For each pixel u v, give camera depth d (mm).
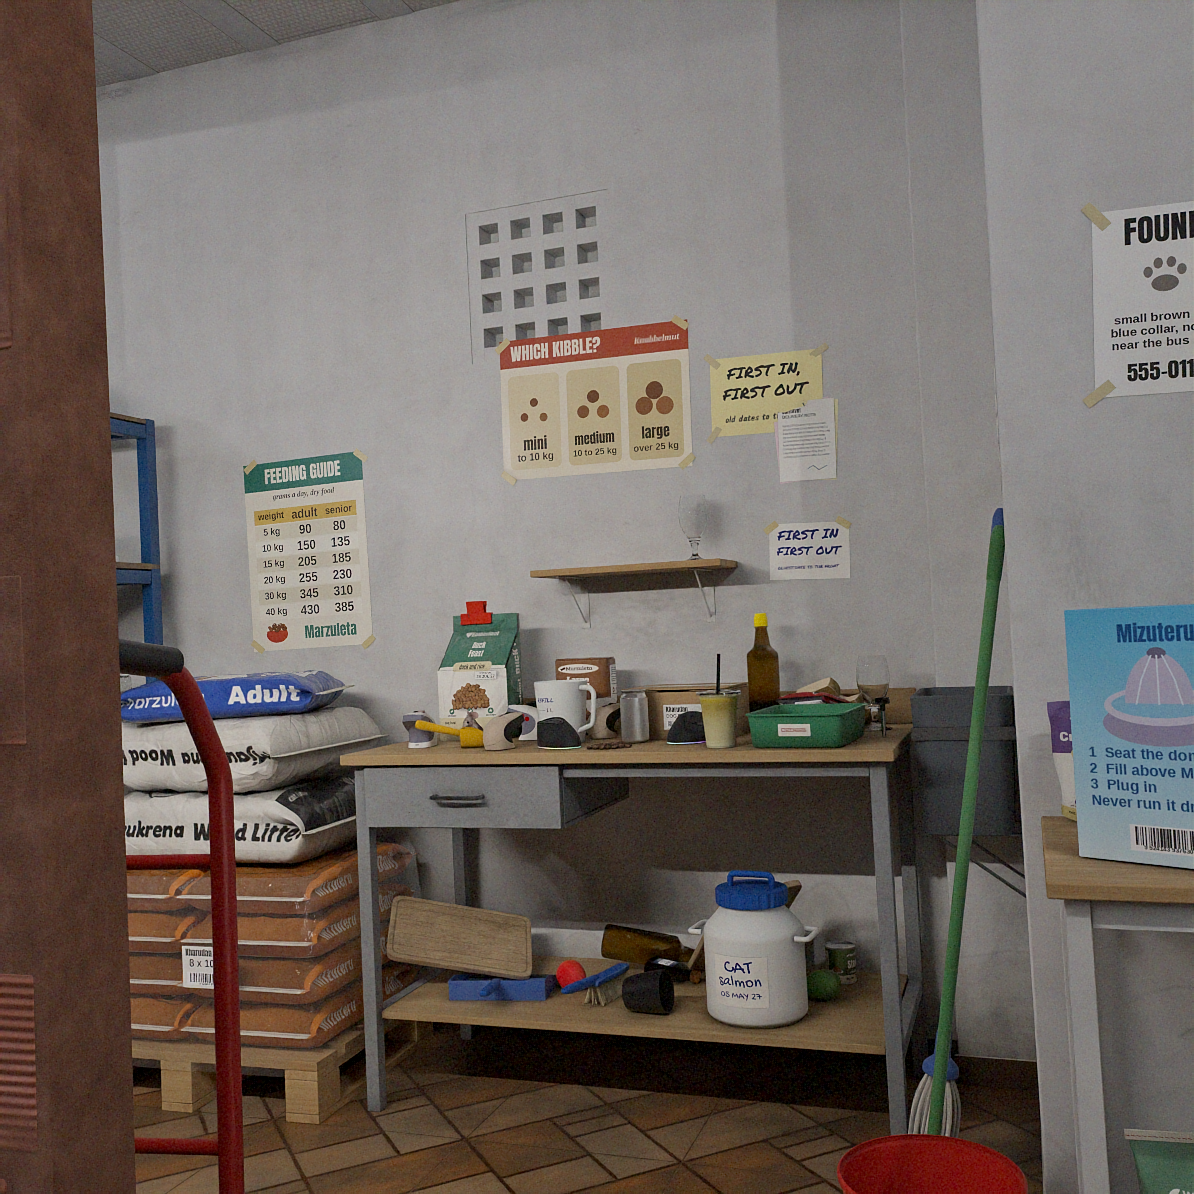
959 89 2925
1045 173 1977
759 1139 2640
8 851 953
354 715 3290
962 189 2919
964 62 2922
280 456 3686
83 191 1023
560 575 3159
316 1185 2526
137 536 3863
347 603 3600
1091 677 1599
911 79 2963
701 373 3241
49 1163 936
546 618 3385
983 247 2901
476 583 3459
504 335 3443
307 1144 2732
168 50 3712
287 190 3688
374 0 3468
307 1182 2542
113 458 3898
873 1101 2816
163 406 3835
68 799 969
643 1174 2500
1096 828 1597
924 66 2953
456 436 3486
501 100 3449
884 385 3079
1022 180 1988
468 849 3411
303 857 3014
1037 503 1975
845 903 3097
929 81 2949
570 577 3218
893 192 3077
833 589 3116
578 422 3357
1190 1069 1891
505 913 3264
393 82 3568
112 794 1015
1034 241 1981
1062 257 1966
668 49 3283
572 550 3361
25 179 964
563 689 2907
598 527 3336
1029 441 1980
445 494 3496
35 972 943
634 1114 2805
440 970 3241
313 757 3092
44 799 946
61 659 970
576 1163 2565
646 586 3287
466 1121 2812
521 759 2744
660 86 3290
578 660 3135
